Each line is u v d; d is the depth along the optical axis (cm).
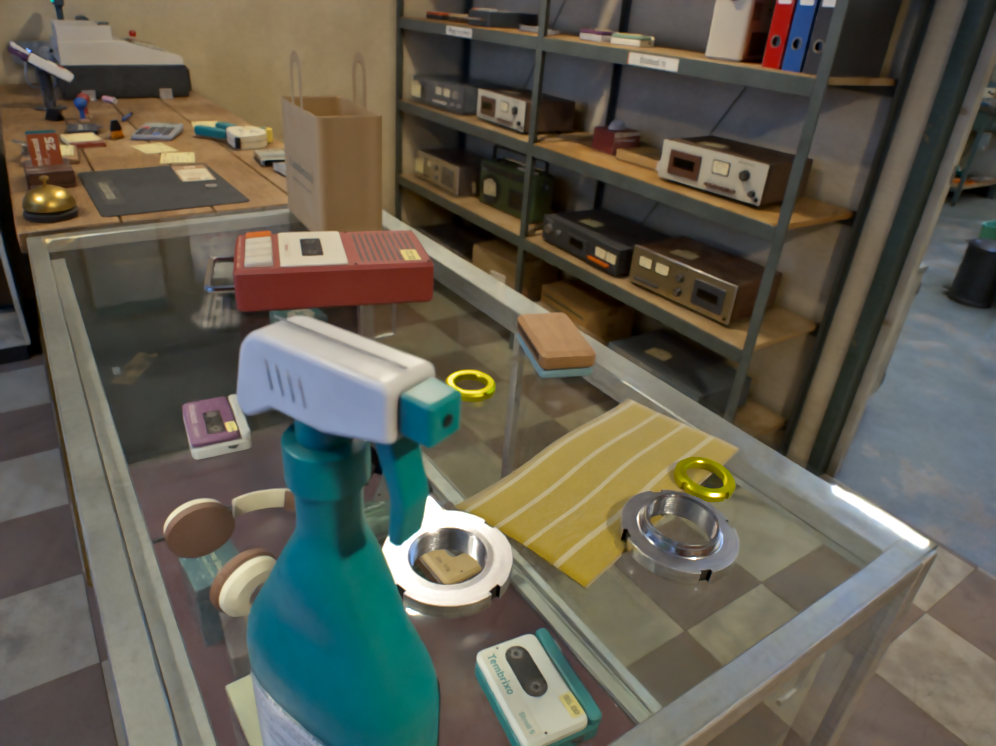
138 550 53.7
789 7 162.2
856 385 208.5
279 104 297.0
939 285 402.6
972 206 600.0
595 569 51.0
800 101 200.3
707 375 226.8
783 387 227.1
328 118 102.1
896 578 53.5
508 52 309.3
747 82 170.7
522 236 265.1
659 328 268.8
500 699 65.2
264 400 25.1
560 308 264.1
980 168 640.2
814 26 158.2
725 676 44.6
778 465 66.2
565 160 234.7
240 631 86.8
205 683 92.4
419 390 21.2
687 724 41.4
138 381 128.5
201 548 81.7
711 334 198.8
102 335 121.1
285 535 118.7
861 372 206.3
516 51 304.5
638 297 219.9
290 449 24.7
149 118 196.6
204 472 132.1
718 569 50.4
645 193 207.6
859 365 203.2
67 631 151.6
